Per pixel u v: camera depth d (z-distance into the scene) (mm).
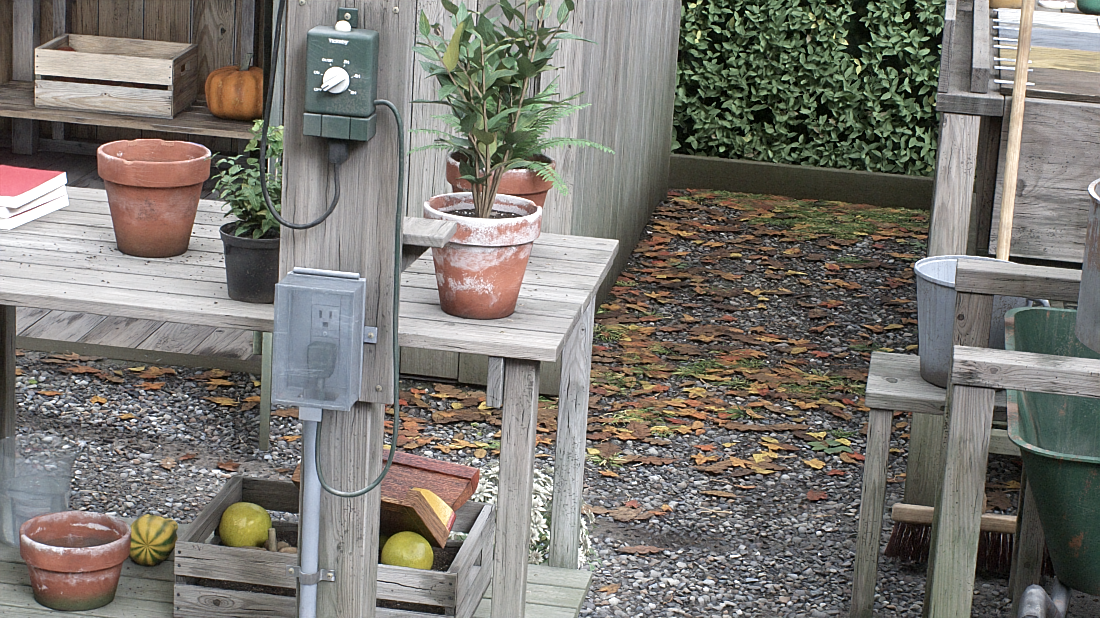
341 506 3257
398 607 3603
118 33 7757
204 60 7734
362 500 3250
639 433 5512
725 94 7968
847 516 5111
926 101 7816
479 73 3304
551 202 5602
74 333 5987
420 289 3496
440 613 3595
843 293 6777
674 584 4702
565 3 3340
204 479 5096
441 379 5786
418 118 5621
